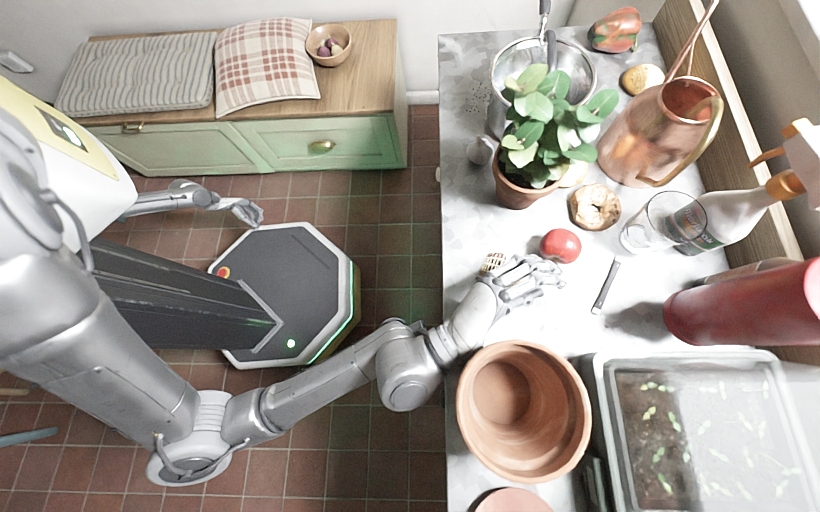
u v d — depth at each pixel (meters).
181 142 1.282
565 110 0.412
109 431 1.235
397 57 1.247
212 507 1.135
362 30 1.202
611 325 0.494
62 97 1.117
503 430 0.431
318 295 1.093
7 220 0.230
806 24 0.420
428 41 1.329
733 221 0.426
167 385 0.387
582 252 0.533
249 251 1.161
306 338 1.050
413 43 1.338
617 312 0.500
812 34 0.414
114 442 1.222
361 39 1.188
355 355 0.476
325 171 1.553
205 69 1.128
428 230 1.422
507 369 0.475
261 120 1.159
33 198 0.251
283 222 1.479
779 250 0.435
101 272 0.553
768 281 0.302
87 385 0.322
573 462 0.325
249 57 1.057
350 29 1.208
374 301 1.335
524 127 0.389
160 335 0.664
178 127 1.184
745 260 0.484
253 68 1.051
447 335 0.417
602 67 0.654
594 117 0.363
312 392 0.464
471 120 0.632
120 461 1.200
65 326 0.277
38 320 0.261
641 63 0.652
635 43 0.647
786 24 0.469
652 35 0.673
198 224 1.502
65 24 1.257
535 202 0.567
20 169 0.258
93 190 0.383
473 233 0.556
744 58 0.534
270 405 0.460
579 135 0.381
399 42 1.333
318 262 1.132
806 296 0.266
